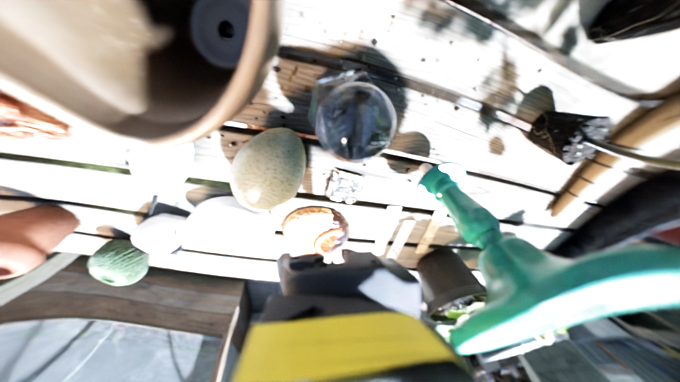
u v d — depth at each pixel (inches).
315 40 4.94
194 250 10.44
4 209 7.48
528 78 5.66
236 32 4.41
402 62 5.40
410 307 3.19
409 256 11.68
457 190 5.55
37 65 2.15
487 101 6.18
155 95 3.25
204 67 4.58
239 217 7.40
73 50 2.39
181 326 50.52
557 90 5.90
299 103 5.97
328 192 7.93
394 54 5.25
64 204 7.61
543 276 2.05
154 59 3.50
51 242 6.96
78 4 2.42
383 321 2.13
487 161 7.74
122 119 2.69
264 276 12.07
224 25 4.48
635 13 4.09
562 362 74.37
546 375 78.77
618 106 6.32
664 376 98.62
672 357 110.47
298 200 8.39
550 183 8.80
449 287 9.16
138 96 3.02
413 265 12.39
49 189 6.97
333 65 30.53
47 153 5.99
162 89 3.43
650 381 93.64
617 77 5.66
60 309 44.18
